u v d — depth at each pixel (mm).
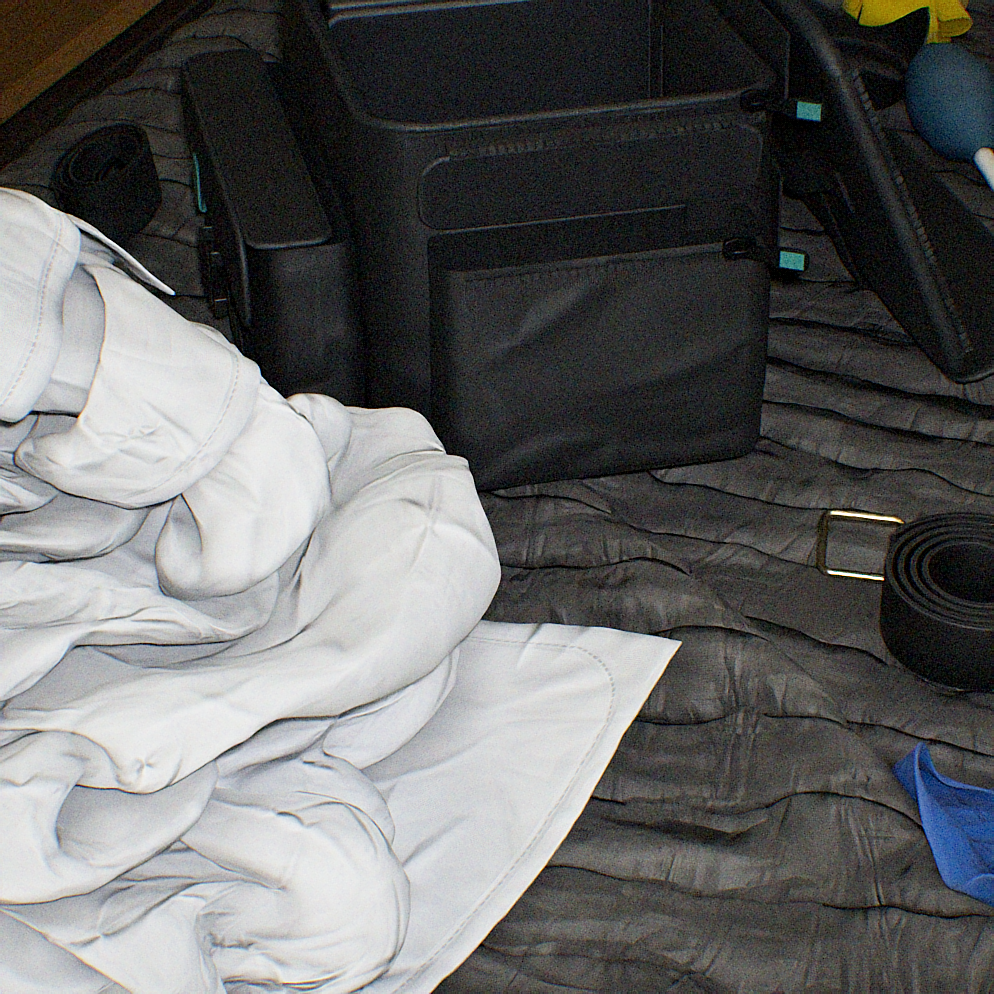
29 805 870
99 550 987
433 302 1164
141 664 968
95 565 1028
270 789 993
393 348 1205
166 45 1736
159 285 1074
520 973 997
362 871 926
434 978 981
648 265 1147
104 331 988
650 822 1064
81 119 1634
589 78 1364
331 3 1346
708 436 1202
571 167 1148
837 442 1293
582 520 1194
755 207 1206
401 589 966
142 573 1033
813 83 1218
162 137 1577
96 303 1005
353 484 1072
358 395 1234
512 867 1020
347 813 945
